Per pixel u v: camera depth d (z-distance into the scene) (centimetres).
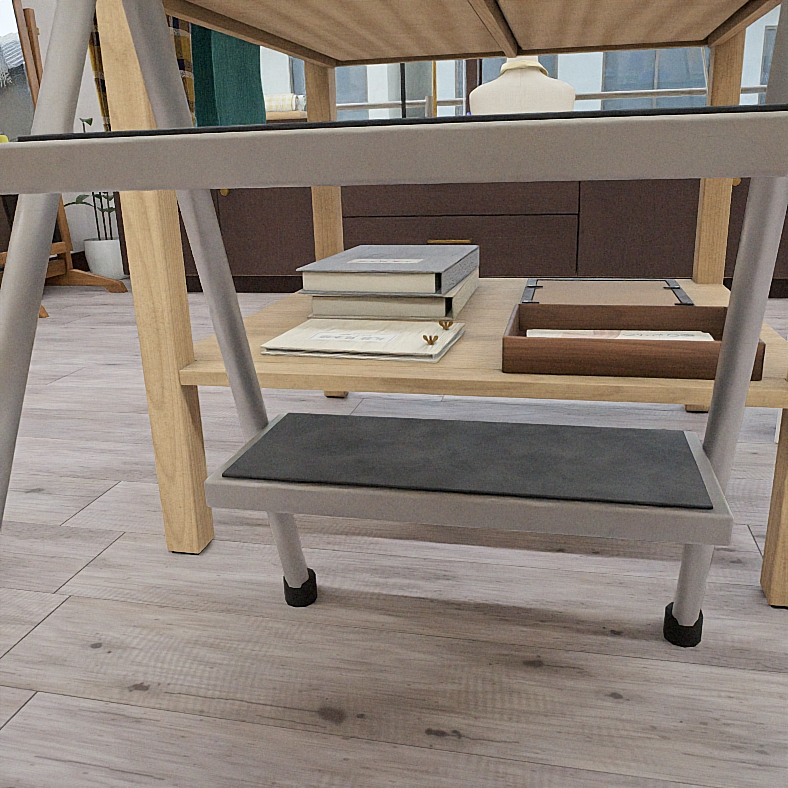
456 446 60.5
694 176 28.0
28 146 33.5
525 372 79.6
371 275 107.6
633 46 124.1
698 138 27.5
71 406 152.1
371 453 59.6
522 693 67.3
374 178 30.6
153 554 93.4
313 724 64.4
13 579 88.5
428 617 78.9
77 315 245.4
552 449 59.3
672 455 57.4
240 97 122.4
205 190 55.3
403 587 84.6
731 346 53.7
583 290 118.5
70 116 44.3
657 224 234.4
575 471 55.1
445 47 122.2
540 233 242.9
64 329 224.8
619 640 74.2
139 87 76.5
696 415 136.0
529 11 93.1
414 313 108.3
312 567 89.3
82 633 77.9
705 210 126.6
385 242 254.9
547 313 95.6
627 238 237.5
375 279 107.6
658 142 27.9
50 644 76.2
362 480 54.7
